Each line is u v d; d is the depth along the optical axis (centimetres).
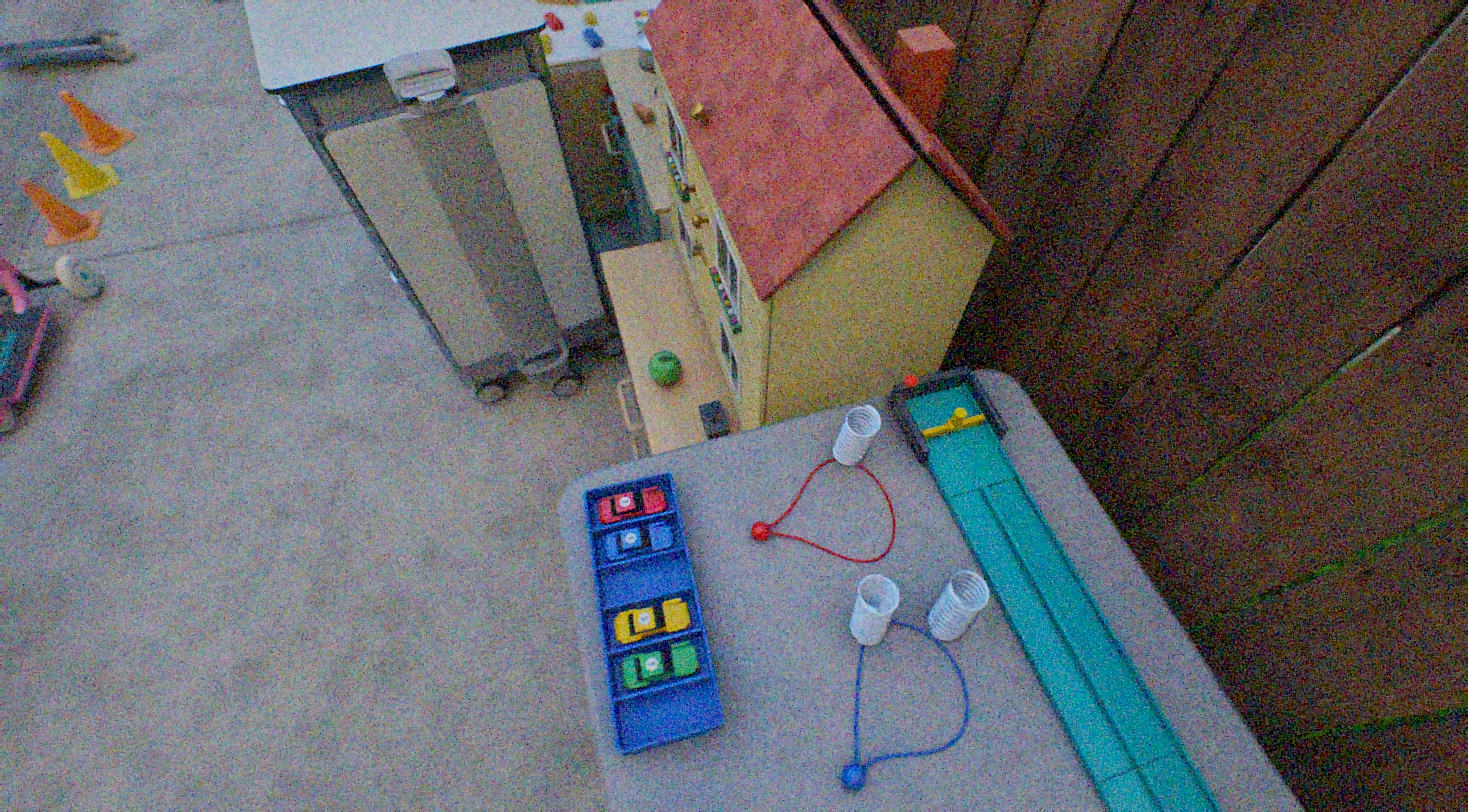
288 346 178.7
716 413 108.3
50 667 132.3
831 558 70.2
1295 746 76.7
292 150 226.3
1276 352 67.2
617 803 57.5
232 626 137.3
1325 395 63.5
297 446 161.5
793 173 68.1
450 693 130.7
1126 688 62.9
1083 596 67.8
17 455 159.0
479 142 104.3
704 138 80.4
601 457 160.9
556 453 161.4
